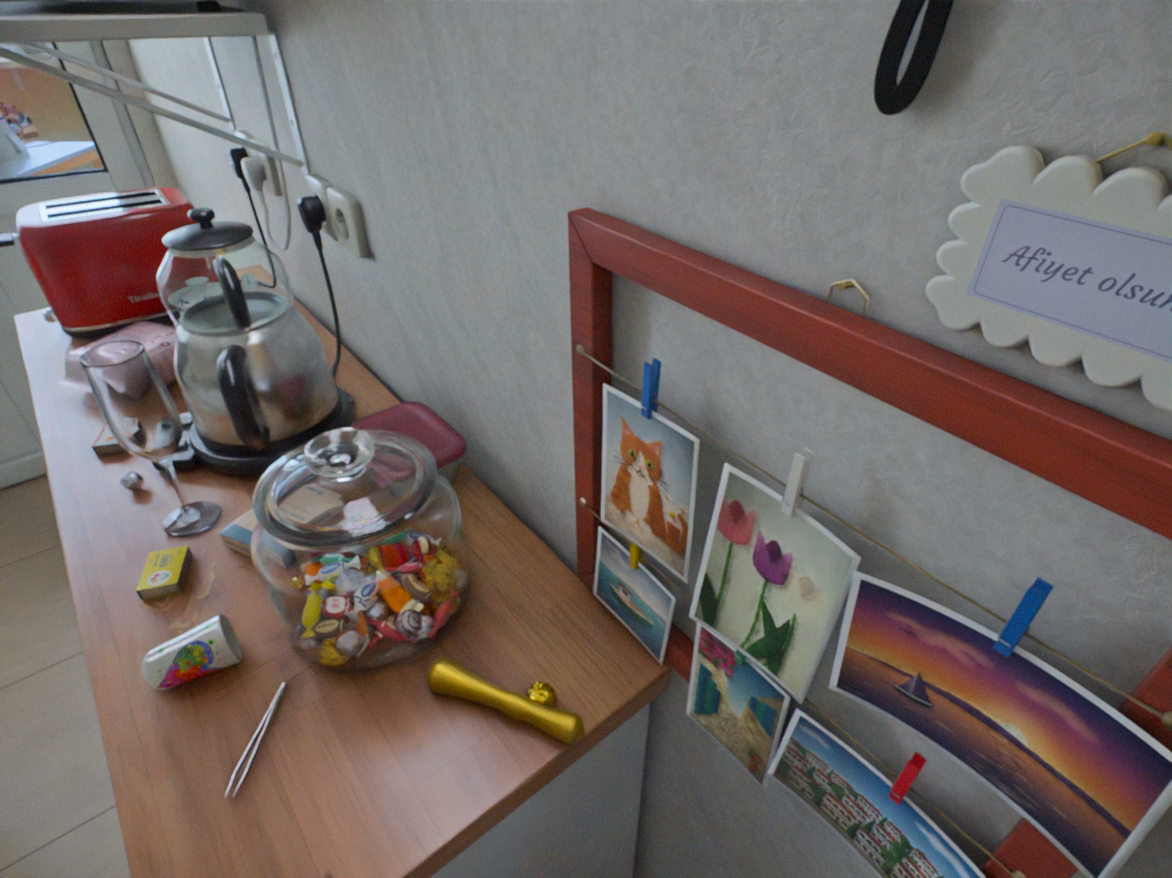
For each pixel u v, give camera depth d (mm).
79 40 680
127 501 759
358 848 468
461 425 826
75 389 950
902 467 342
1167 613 269
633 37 377
